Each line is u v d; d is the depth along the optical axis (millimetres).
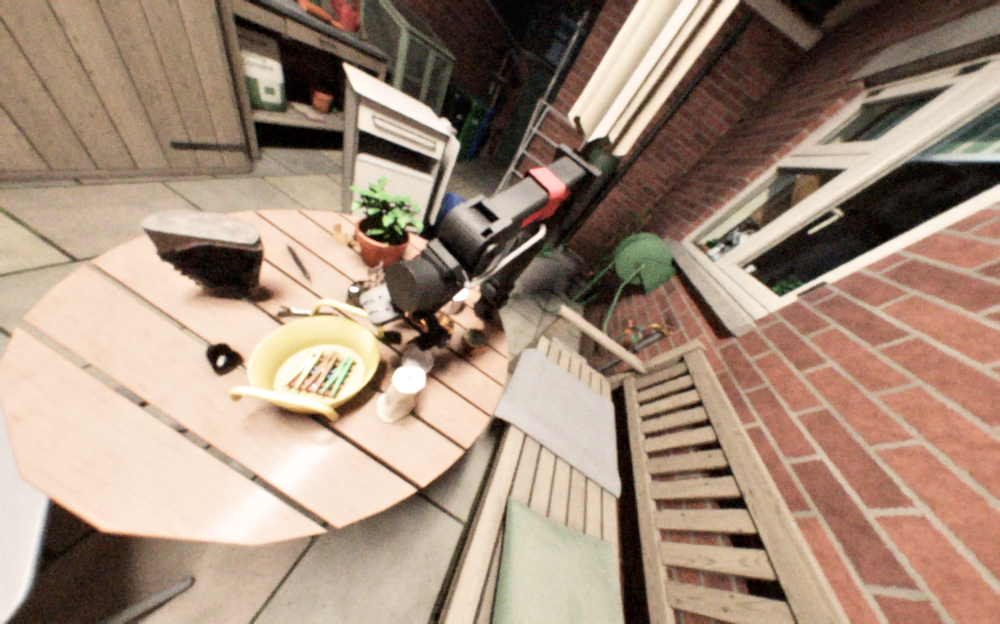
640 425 934
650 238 1632
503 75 4368
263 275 434
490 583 515
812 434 583
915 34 1077
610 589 545
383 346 457
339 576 674
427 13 2475
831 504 498
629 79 680
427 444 385
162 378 291
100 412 254
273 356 333
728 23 1951
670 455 841
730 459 639
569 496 732
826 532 483
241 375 329
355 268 547
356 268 549
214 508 249
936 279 568
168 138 1141
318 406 271
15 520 316
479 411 467
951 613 353
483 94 4206
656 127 2354
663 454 865
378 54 1838
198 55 1068
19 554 304
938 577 374
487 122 3858
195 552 593
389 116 1061
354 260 562
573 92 2512
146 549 565
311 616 613
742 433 657
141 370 287
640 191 2765
